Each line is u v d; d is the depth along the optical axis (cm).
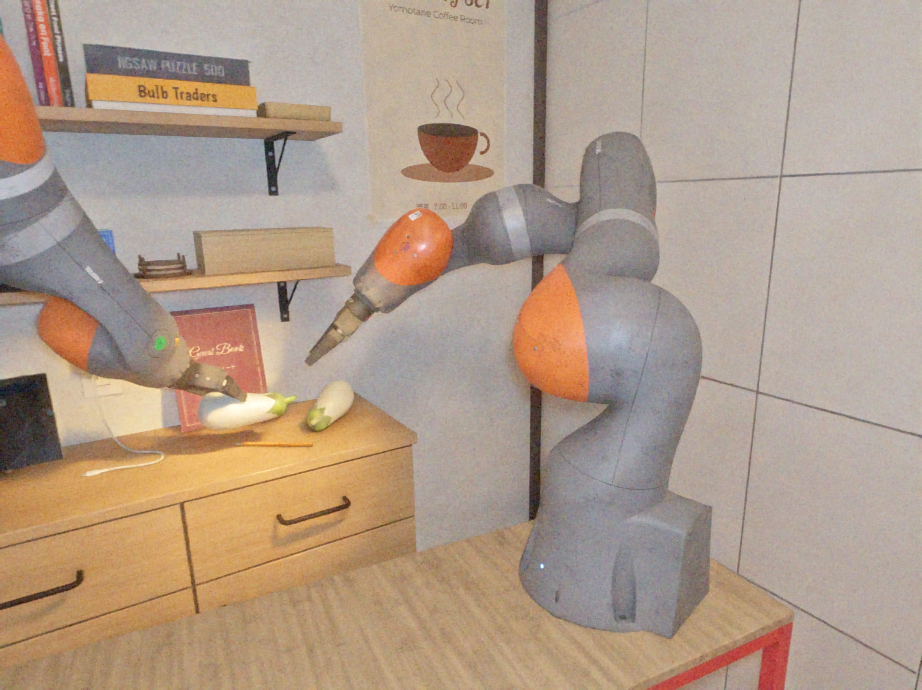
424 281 110.6
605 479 76.3
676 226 134.1
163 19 116.7
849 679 115.3
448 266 119.4
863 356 104.9
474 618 79.9
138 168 119.5
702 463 137.4
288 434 125.0
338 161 140.4
